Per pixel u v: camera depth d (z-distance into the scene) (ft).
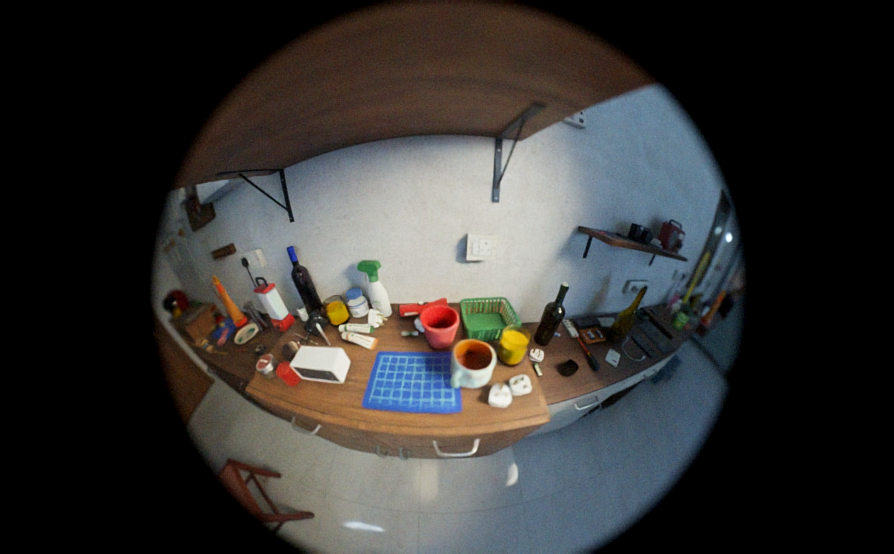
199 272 1.521
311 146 0.898
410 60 0.296
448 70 0.368
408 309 1.923
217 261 1.604
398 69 0.338
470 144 1.257
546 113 0.616
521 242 1.810
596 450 2.155
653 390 2.799
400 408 1.089
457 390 1.230
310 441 2.417
